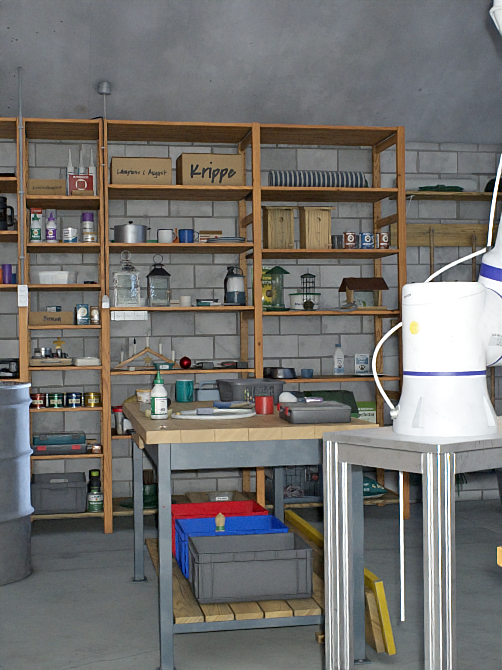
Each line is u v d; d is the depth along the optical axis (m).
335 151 6.301
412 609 3.928
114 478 6.056
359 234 5.869
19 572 4.490
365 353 6.336
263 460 3.260
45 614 3.925
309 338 6.271
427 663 1.746
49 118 5.852
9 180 5.443
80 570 4.660
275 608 3.305
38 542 5.310
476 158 6.469
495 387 6.492
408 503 5.843
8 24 5.137
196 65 5.550
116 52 5.398
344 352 6.312
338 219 6.305
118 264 6.061
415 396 1.897
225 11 5.192
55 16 5.116
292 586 3.410
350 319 6.319
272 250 5.699
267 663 3.306
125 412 4.284
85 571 4.639
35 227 5.493
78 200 5.568
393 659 3.328
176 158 6.122
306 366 6.268
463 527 5.566
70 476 5.894
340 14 5.287
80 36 5.263
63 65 5.453
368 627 3.359
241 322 6.140
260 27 5.323
